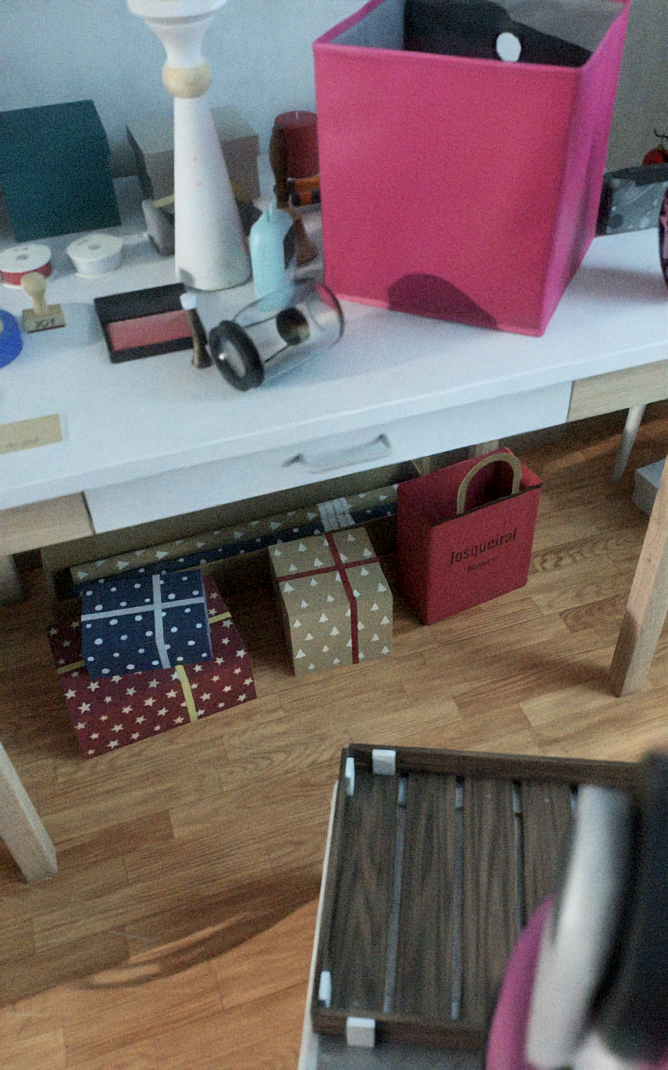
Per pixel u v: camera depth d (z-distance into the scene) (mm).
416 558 1638
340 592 1561
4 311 1059
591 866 356
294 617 1528
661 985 325
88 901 1348
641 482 1889
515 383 988
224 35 1329
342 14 1362
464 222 977
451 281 1029
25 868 1342
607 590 1765
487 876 1078
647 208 1191
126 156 1396
